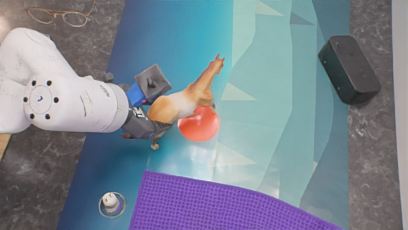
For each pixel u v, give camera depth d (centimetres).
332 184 87.2
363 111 95.1
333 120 93.6
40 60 55.8
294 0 107.9
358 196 86.5
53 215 81.9
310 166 88.6
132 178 85.6
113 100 61.7
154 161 87.4
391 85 98.3
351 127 93.2
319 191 86.4
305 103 95.2
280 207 84.3
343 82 93.9
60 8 103.3
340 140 91.6
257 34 102.9
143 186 84.7
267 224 82.5
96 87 59.4
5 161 86.2
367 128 93.3
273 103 94.8
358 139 92.0
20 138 88.4
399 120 92.5
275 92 96.0
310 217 83.7
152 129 71.1
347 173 88.4
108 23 102.3
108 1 105.1
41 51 56.9
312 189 86.5
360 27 105.2
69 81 54.9
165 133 90.3
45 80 54.4
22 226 80.9
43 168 85.8
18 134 88.8
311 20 105.4
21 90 57.6
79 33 100.5
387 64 100.8
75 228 80.9
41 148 87.7
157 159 87.6
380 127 93.5
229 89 95.8
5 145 86.9
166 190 84.6
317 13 106.4
